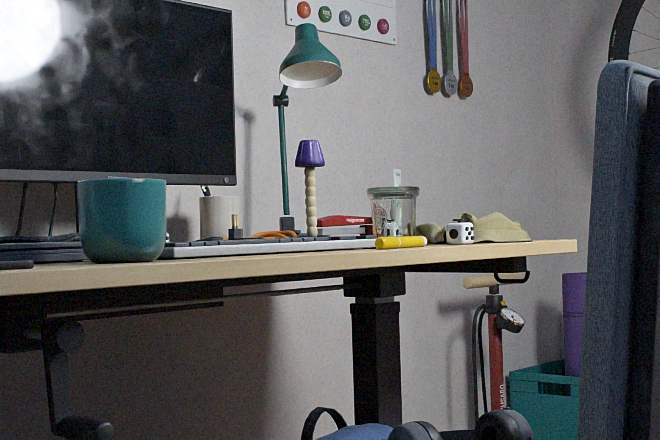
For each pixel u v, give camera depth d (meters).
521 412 2.857
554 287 3.139
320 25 2.343
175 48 1.762
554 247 1.657
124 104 1.677
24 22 1.541
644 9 2.961
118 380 1.900
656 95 0.837
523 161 3.021
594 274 0.854
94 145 1.631
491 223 1.697
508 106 2.967
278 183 2.236
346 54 2.423
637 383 0.849
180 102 1.768
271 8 2.235
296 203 2.278
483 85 2.869
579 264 3.110
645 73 0.879
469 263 1.732
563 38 3.136
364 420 1.873
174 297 1.765
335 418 1.736
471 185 2.809
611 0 3.029
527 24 3.062
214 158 1.824
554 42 3.157
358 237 1.442
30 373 1.761
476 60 2.846
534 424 2.830
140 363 1.939
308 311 2.297
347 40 2.427
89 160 1.623
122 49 1.677
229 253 1.219
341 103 2.404
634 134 0.852
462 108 2.787
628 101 0.849
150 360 1.958
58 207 1.813
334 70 1.870
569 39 3.123
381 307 1.863
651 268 0.842
